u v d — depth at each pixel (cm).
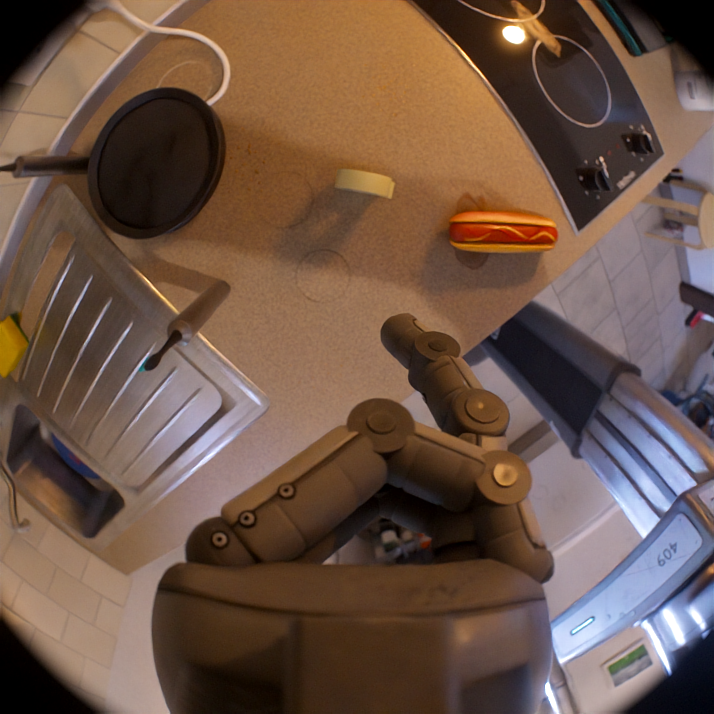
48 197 27.6
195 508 52.7
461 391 9.2
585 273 137.9
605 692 47.8
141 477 49.2
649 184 34.8
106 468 47.9
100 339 37.9
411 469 6.6
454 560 5.7
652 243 133.1
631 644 57.7
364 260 37.6
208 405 44.0
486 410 8.6
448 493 6.4
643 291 145.7
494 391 160.7
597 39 23.6
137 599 62.9
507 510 5.7
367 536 191.9
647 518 36.0
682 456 32.7
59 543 53.5
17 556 38.4
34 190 25.1
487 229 34.1
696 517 16.7
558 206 36.3
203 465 48.2
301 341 41.0
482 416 8.4
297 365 42.4
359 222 35.7
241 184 32.3
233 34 23.6
